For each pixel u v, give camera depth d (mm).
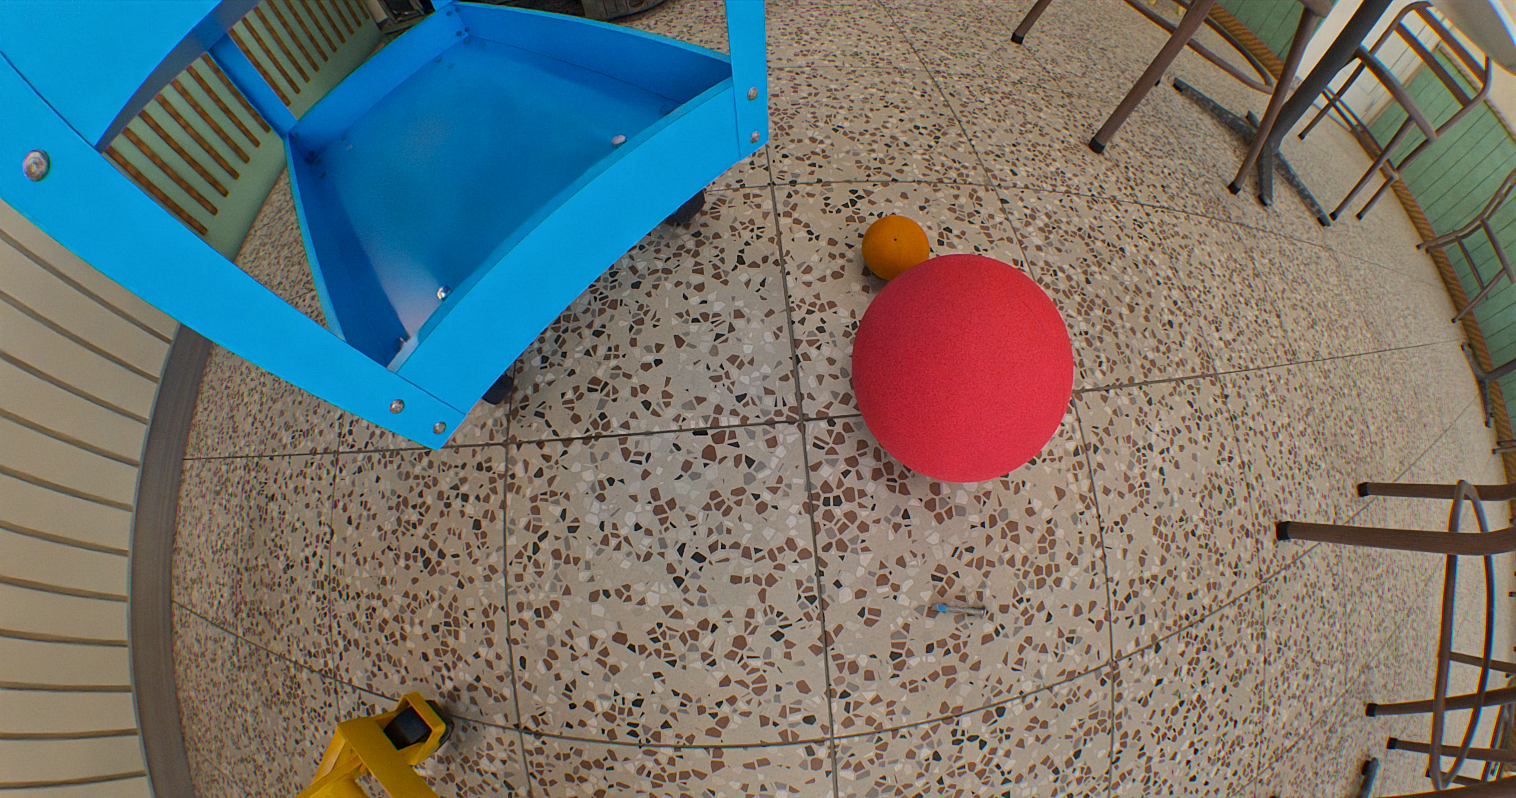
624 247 342
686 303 477
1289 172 577
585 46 419
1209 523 370
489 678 345
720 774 318
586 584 382
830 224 509
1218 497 380
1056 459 409
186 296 85
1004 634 354
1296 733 238
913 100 601
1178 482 391
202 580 346
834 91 607
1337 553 322
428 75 518
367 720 226
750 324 466
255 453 427
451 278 348
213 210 500
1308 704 249
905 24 708
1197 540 365
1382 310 485
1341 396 411
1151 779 271
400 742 247
